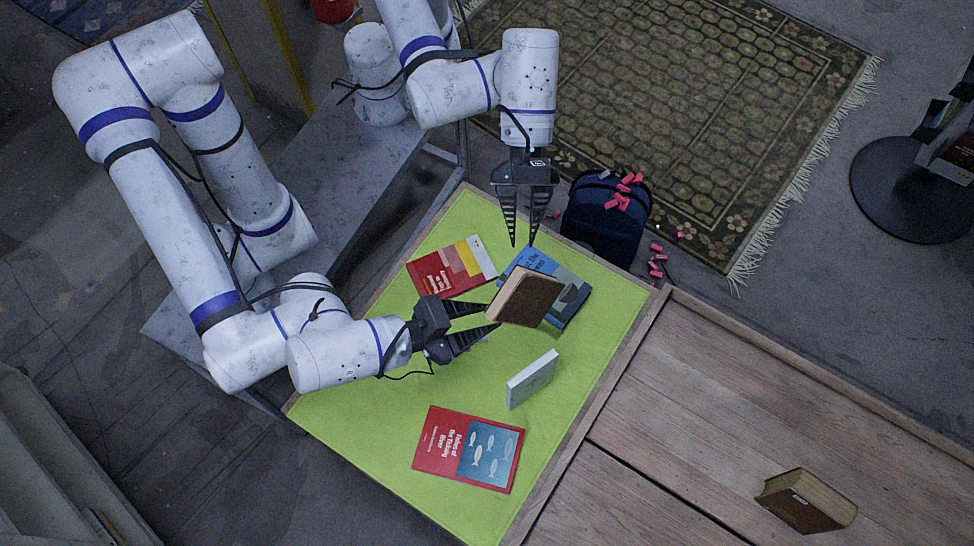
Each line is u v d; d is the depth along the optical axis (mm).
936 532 1400
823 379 1630
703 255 2732
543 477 1570
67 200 2821
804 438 1498
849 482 1440
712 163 2920
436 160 2919
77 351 2546
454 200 1882
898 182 2830
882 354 2565
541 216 1262
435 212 2649
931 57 3184
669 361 1568
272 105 2962
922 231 2755
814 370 1629
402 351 1130
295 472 2367
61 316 2604
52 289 2652
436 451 1570
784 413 1537
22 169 2884
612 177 2382
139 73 1198
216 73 1274
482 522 1526
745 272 2702
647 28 3242
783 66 3150
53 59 3138
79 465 2162
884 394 2500
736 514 1370
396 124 2198
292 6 2377
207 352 1143
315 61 2647
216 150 1408
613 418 1451
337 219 2048
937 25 3269
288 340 1095
